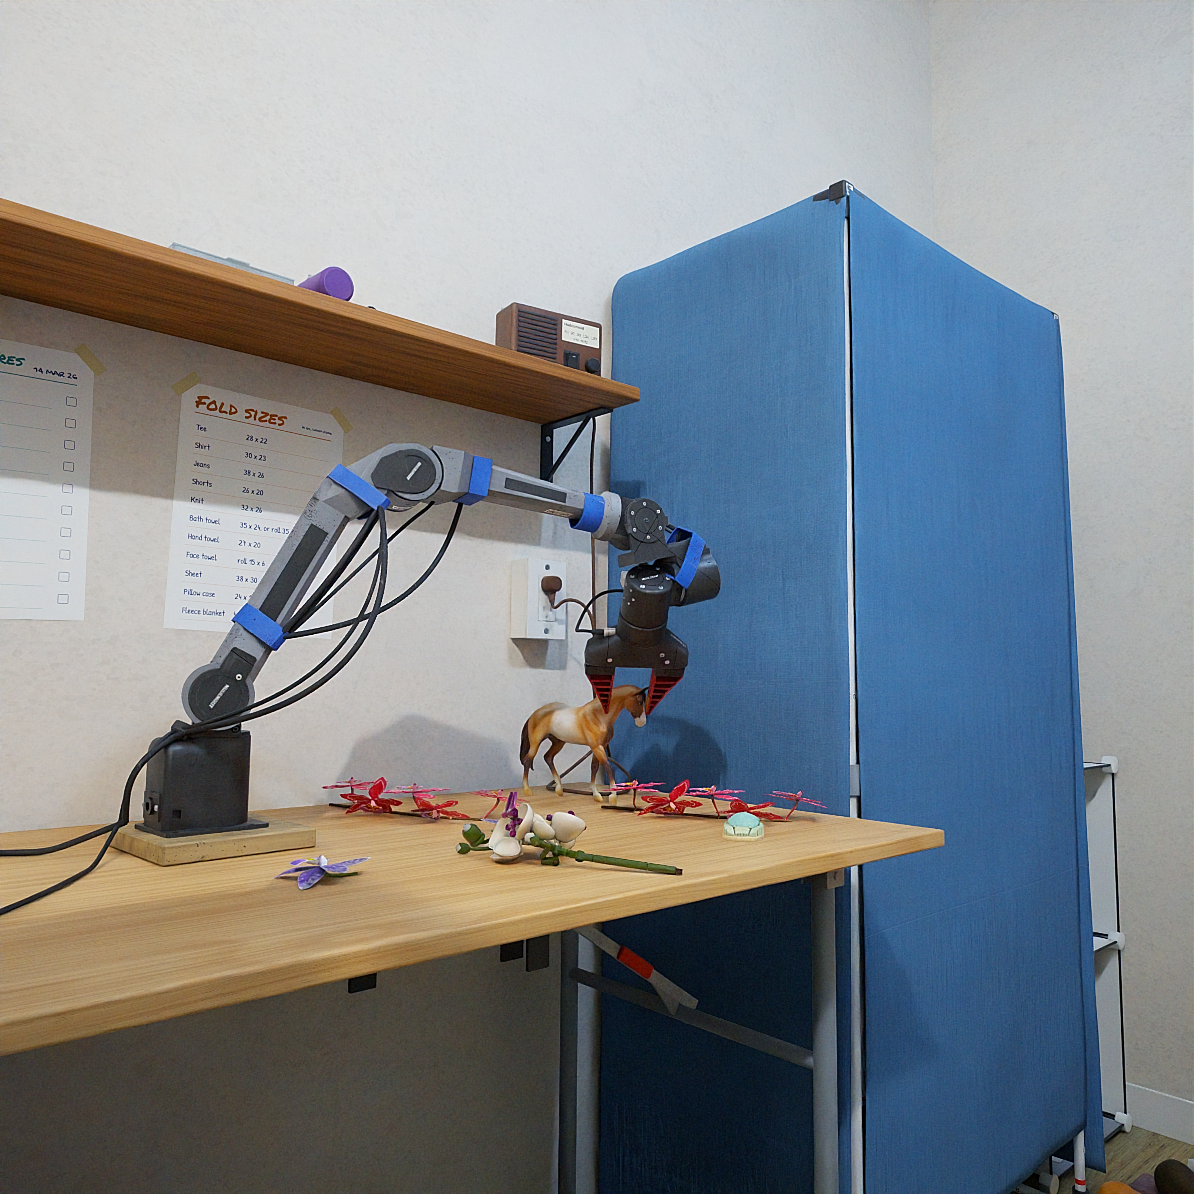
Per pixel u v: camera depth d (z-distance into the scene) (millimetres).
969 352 1478
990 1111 1365
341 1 1303
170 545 1105
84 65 1075
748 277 1383
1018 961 1464
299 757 1195
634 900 714
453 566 1368
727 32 1884
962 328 1468
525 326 1309
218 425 1151
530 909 657
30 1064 979
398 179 1346
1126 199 2072
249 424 1177
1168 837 1927
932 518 1365
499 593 1420
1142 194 2049
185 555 1116
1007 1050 1415
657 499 1486
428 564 1340
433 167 1388
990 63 2331
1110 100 2112
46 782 1005
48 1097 988
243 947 559
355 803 1089
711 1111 1326
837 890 1193
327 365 1219
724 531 1376
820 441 1261
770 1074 1253
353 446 1272
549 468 1496
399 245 1341
